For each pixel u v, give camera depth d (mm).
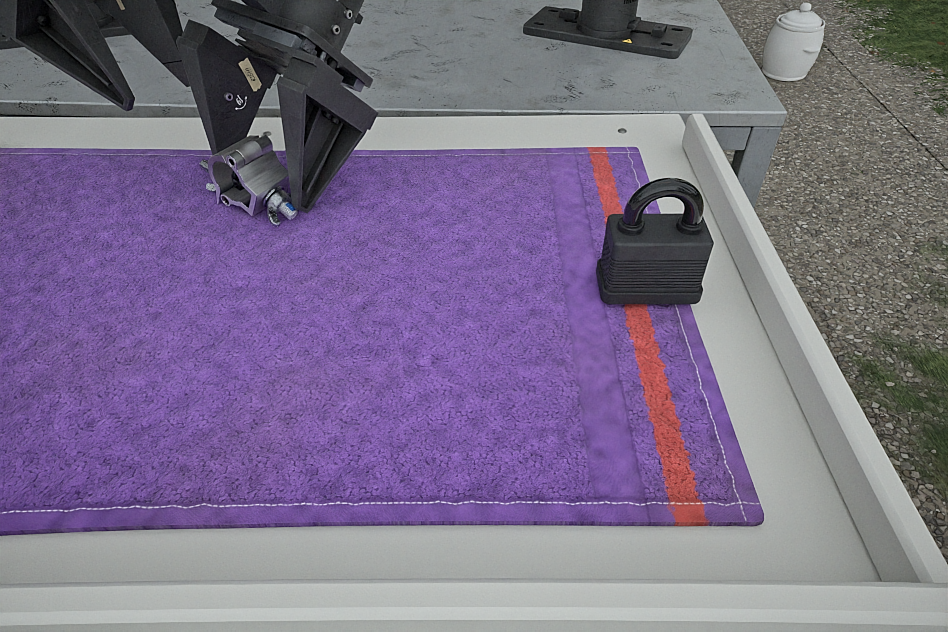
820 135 2366
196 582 228
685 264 380
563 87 678
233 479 319
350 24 462
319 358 376
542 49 751
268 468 323
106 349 384
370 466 323
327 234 464
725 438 333
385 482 316
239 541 301
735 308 410
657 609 218
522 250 448
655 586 223
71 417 348
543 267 434
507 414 345
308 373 368
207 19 830
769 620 217
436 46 762
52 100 666
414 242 456
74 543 302
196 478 320
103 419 347
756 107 638
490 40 773
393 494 311
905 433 1420
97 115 671
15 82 697
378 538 300
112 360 378
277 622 220
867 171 2186
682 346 380
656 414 344
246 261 443
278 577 288
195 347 385
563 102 653
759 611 217
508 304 408
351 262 441
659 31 741
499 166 530
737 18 3214
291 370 370
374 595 222
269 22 424
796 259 1856
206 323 399
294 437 336
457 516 303
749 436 339
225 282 427
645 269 384
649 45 729
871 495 287
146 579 289
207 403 353
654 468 320
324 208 488
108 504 310
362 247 453
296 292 419
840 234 1938
